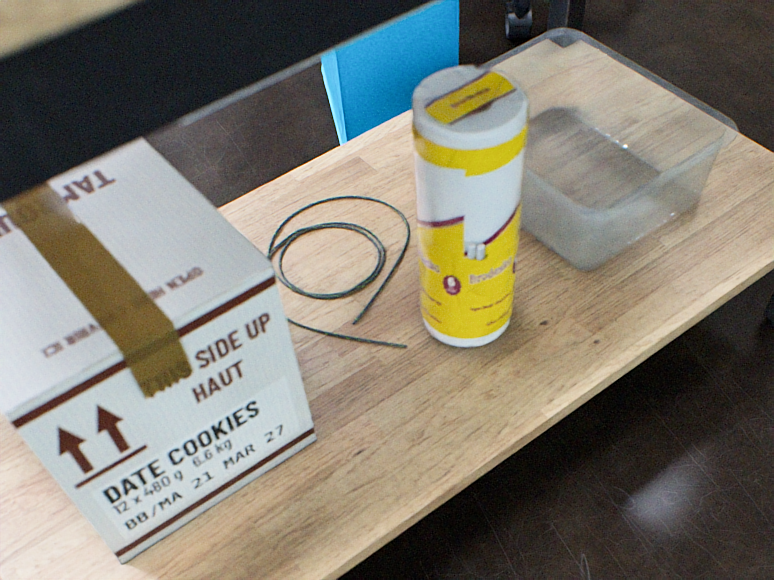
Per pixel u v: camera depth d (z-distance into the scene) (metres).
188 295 0.654
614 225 1.043
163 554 0.820
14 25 0.290
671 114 1.156
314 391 0.921
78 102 0.351
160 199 0.715
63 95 0.345
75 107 0.352
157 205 0.711
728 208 1.052
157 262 0.675
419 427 0.890
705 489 1.096
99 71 0.348
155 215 0.705
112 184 0.728
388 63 1.339
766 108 1.512
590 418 1.162
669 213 1.051
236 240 0.685
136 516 0.777
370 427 0.893
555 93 1.190
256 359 0.735
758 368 1.198
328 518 0.835
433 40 1.316
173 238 0.689
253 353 0.727
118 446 0.698
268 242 1.049
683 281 0.989
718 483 1.100
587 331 0.953
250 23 0.376
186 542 0.826
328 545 0.819
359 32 0.417
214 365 0.705
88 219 0.705
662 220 1.045
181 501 0.806
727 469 1.111
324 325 0.972
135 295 0.656
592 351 0.937
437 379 0.924
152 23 0.349
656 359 1.214
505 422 0.890
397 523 0.830
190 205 0.710
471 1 1.732
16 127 0.342
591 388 0.911
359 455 0.874
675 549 1.051
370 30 0.420
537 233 1.041
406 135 1.152
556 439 1.146
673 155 1.110
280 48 0.395
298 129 1.527
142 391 0.673
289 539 0.824
